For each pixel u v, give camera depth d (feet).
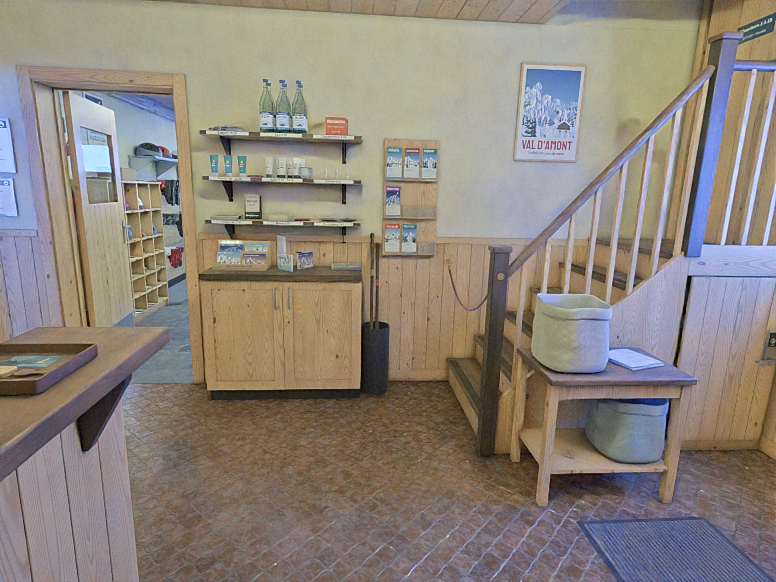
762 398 8.400
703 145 7.363
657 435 6.935
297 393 10.208
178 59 9.483
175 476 7.435
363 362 10.532
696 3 10.066
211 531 6.266
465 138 10.268
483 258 10.872
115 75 9.413
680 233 7.701
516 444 7.972
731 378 8.264
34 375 2.472
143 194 16.219
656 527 6.527
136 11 9.246
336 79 9.799
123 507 3.501
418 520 6.562
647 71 10.282
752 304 7.990
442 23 9.737
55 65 9.334
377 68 9.818
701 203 7.535
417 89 9.971
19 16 9.111
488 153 10.378
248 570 5.646
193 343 10.706
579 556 6.000
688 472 7.905
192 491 7.072
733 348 8.141
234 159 9.973
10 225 9.898
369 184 10.311
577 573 5.732
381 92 9.925
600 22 9.987
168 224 18.930
